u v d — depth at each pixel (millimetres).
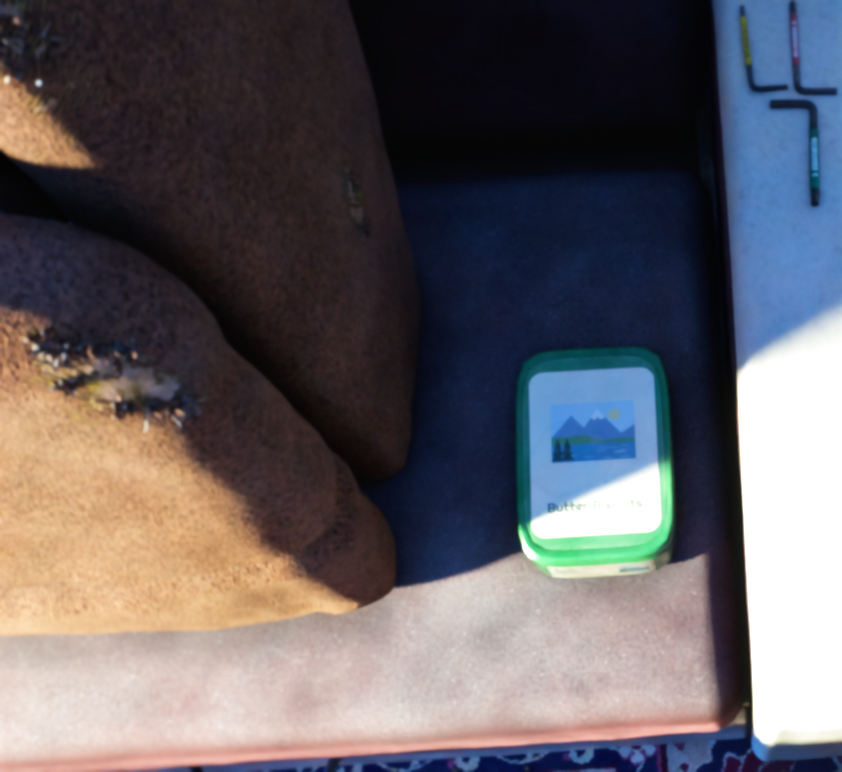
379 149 988
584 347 1178
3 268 591
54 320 605
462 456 1143
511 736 1105
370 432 1007
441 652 1093
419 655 1092
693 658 1096
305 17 812
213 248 707
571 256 1205
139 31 588
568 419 1082
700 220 1231
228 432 722
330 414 946
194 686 1080
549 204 1221
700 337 1188
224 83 677
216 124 671
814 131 972
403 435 1074
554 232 1212
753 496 999
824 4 1013
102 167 606
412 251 1201
